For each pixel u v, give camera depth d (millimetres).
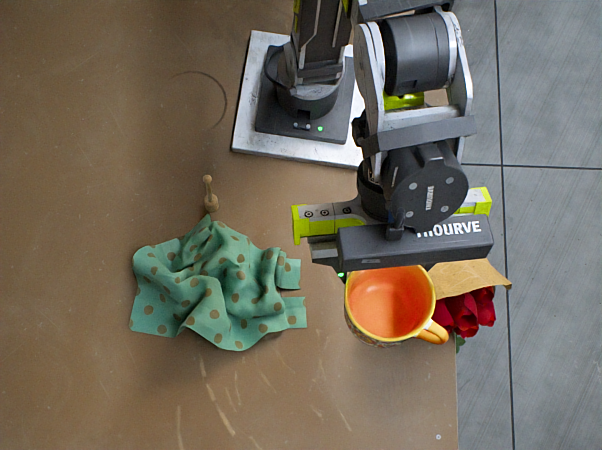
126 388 964
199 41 1076
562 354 1905
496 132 2036
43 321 981
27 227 1008
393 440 958
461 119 493
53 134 1039
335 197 1029
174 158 1036
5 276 993
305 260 1008
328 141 1027
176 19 1083
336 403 967
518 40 2100
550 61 2088
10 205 1015
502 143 2029
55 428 951
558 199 1998
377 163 521
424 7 498
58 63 1063
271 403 965
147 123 1046
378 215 610
